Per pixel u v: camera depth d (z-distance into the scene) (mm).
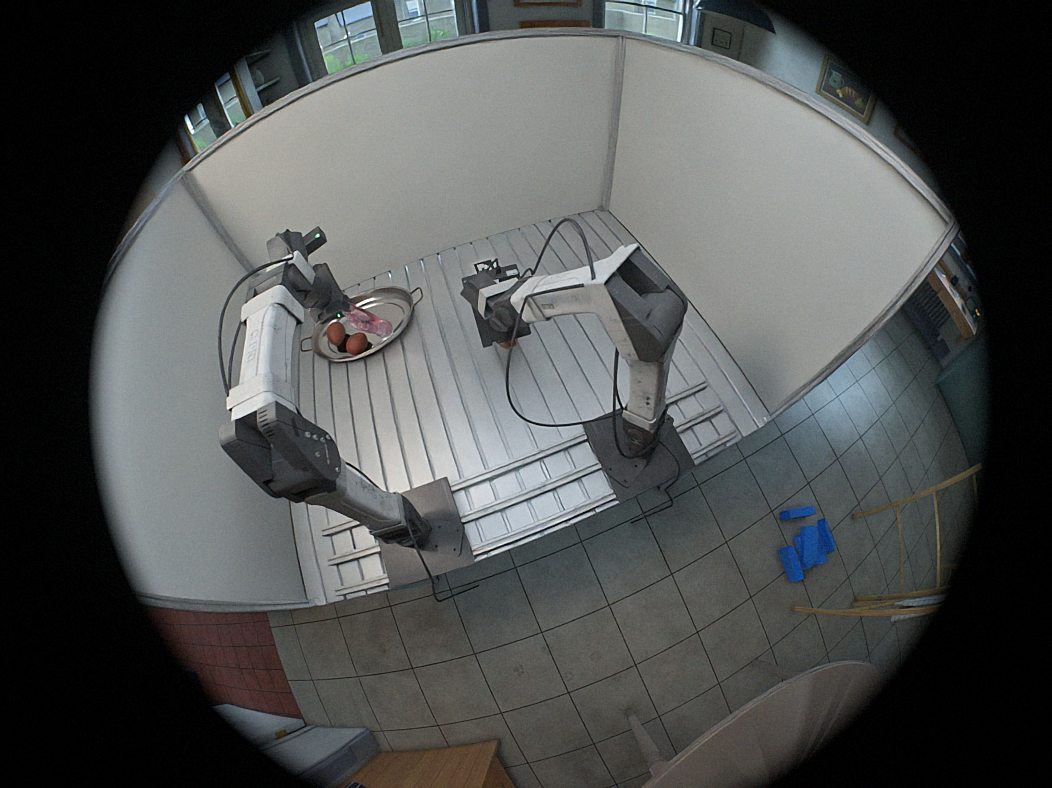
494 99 683
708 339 873
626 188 984
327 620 1293
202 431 466
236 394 269
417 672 1201
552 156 904
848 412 1703
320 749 704
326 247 857
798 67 1785
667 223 879
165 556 264
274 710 964
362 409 810
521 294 498
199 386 485
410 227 941
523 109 735
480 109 697
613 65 663
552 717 1101
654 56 545
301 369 878
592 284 353
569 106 763
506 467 714
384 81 528
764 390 761
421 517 644
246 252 714
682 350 858
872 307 396
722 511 1508
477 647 1270
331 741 812
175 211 397
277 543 587
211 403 516
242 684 1001
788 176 448
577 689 1167
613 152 935
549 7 1759
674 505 1540
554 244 1062
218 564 384
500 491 710
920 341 1976
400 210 875
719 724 543
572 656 1243
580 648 1259
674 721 1041
